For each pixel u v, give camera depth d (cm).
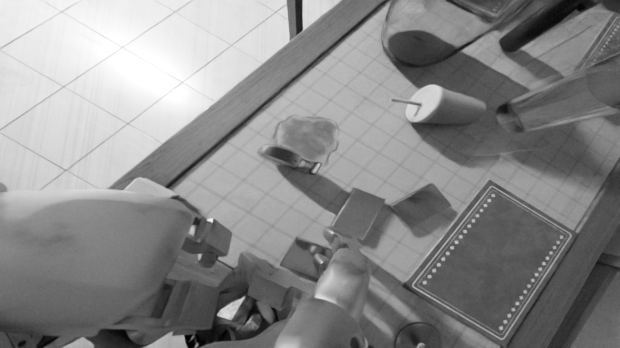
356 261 18.6
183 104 109.2
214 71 113.7
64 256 8.6
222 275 31.3
